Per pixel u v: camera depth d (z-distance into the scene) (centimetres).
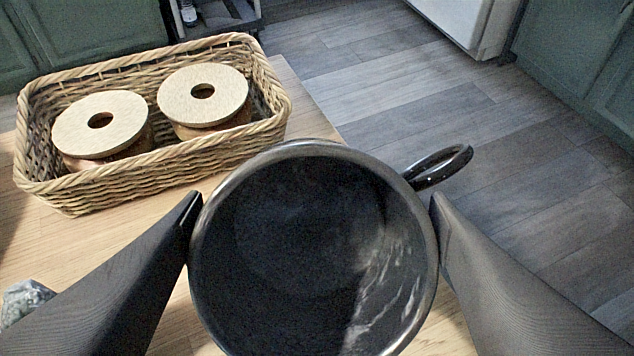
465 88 202.5
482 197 161.1
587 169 169.6
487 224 153.4
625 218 154.3
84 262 42.4
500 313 10.1
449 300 39.5
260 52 52.4
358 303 19.2
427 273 14.4
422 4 219.5
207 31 206.2
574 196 161.0
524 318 9.7
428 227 14.2
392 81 206.3
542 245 147.5
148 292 11.5
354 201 21.4
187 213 14.5
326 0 256.9
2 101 199.9
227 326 15.0
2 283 40.9
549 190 163.0
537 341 9.0
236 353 14.4
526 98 197.7
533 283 10.7
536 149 176.8
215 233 16.3
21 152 42.3
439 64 214.8
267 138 46.7
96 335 9.4
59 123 46.7
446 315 38.6
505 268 11.3
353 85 204.7
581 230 151.2
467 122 187.5
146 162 41.7
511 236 150.0
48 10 177.8
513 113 191.1
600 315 131.2
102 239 44.1
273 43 227.9
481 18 189.3
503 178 167.0
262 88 53.6
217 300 15.4
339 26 238.1
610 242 147.9
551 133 182.8
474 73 210.0
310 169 21.2
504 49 205.4
